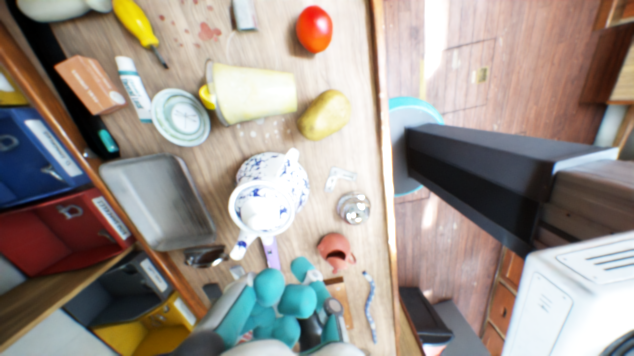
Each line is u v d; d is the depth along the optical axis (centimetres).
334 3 28.7
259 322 12.4
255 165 30.6
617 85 100.4
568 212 37.2
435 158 78.1
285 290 13.2
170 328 56.9
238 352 6.2
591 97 114.8
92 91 29.6
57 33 28.7
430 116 95.7
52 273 38.0
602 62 107.8
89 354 46.4
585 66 113.1
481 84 114.6
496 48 107.3
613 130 127.2
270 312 12.6
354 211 39.0
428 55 107.2
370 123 36.1
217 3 28.1
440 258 172.0
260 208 26.4
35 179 37.2
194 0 27.8
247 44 30.3
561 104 121.5
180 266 48.4
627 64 95.9
